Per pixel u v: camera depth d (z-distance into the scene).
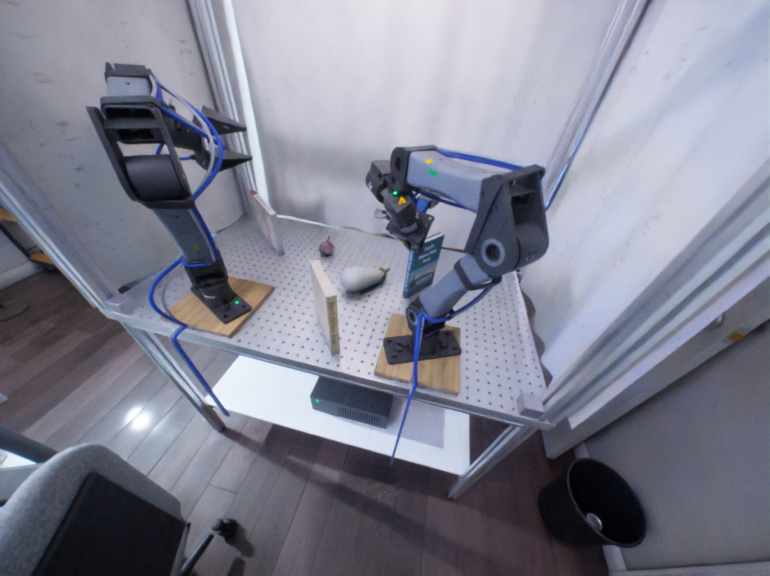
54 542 0.251
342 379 0.631
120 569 0.334
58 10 0.493
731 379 0.732
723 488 0.697
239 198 1.071
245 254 0.891
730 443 0.704
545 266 0.795
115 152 0.362
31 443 0.680
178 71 0.723
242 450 1.139
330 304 0.509
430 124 0.805
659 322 0.347
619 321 0.384
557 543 1.005
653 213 0.425
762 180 0.245
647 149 0.467
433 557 0.943
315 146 0.928
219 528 0.881
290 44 0.760
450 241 1.047
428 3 0.644
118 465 0.347
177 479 1.037
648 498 0.888
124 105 0.367
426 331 0.581
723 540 0.673
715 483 0.717
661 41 0.491
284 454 1.145
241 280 0.764
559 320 0.663
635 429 0.993
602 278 0.515
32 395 1.213
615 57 0.597
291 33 0.744
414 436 1.045
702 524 0.725
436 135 0.826
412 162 0.427
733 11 0.356
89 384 1.282
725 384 0.744
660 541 0.821
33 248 1.796
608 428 1.118
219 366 1.431
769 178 0.242
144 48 0.637
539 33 0.635
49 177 0.535
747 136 0.315
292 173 1.008
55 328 1.501
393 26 0.685
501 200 0.303
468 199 0.354
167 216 0.452
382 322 0.715
